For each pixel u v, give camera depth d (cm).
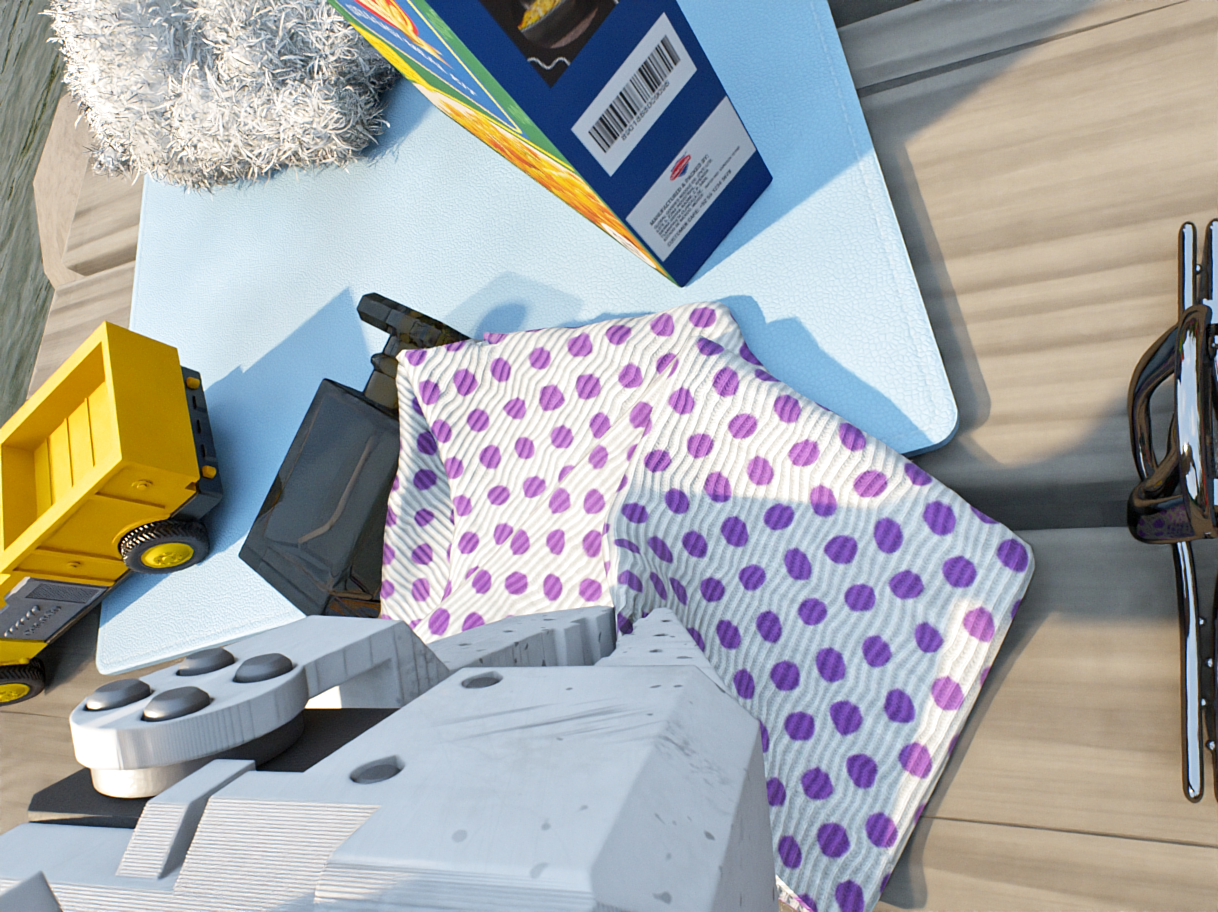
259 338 30.4
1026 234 18.6
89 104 29.7
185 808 6.8
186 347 32.6
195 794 6.9
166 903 6.2
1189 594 14.6
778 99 22.1
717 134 19.1
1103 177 18.2
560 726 7.3
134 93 28.8
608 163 17.6
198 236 34.4
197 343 32.3
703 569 18.0
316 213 30.8
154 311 34.5
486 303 25.3
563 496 20.8
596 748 6.7
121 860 6.8
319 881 5.4
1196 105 17.7
